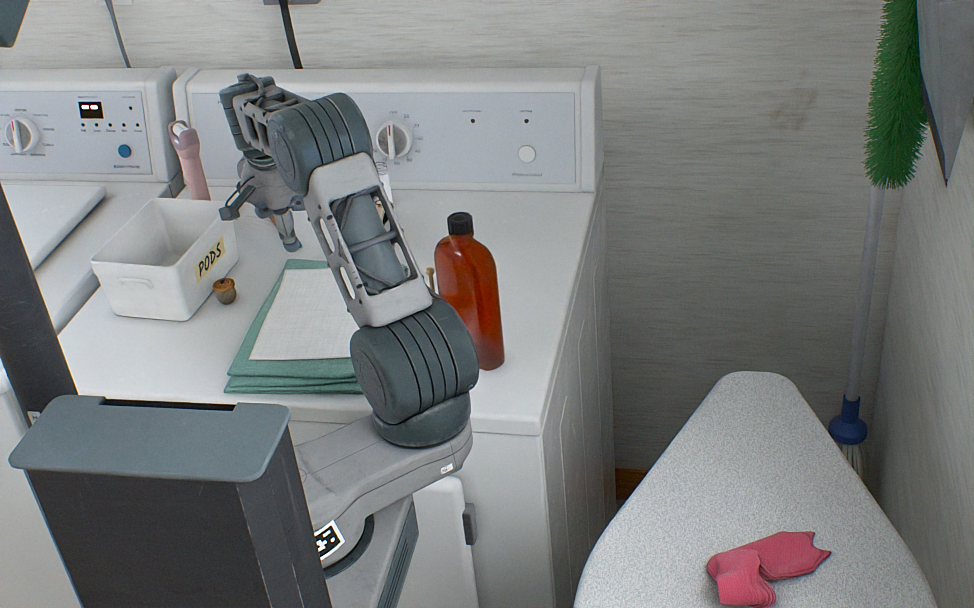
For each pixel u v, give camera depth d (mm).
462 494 1479
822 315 2191
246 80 1426
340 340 1543
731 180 2069
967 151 1440
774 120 1987
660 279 2219
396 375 1196
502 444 1441
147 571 954
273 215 1717
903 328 1929
